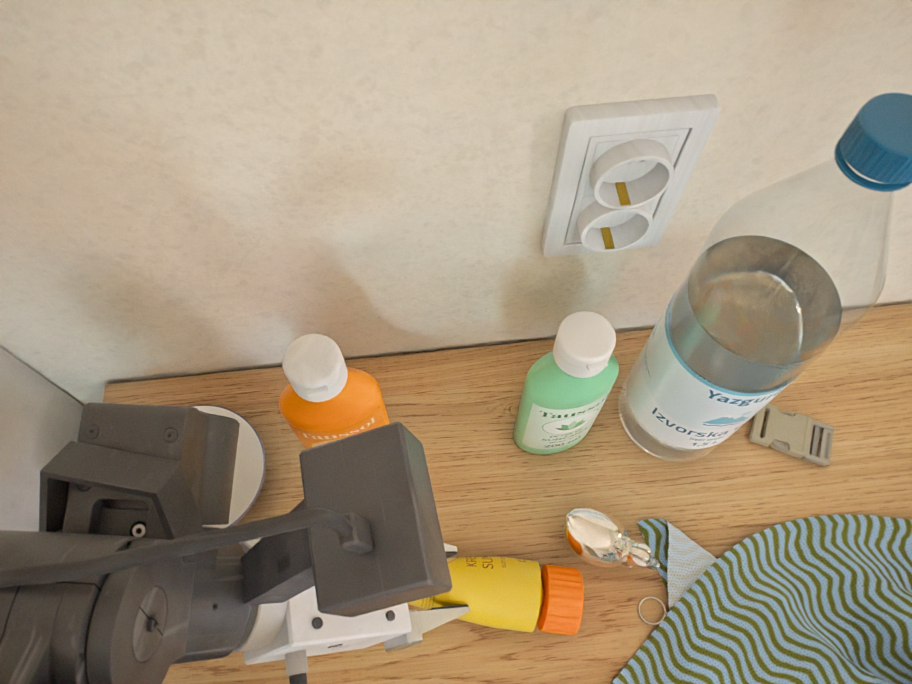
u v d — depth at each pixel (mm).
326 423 425
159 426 288
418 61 310
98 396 602
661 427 483
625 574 499
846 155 273
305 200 390
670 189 400
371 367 573
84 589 216
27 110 312
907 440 540
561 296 526
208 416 313
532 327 569
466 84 326
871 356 572
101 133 329
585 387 425
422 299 507
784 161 404
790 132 381
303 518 216
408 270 469
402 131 349
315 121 337
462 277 485
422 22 292
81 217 383
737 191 426
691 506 520
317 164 365
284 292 478
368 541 249
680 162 379
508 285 502
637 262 492
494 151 370
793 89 351
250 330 523
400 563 249
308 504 268
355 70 311
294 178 373
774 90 351
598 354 385
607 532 475
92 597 216
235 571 319
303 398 397
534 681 470
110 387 568
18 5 266
